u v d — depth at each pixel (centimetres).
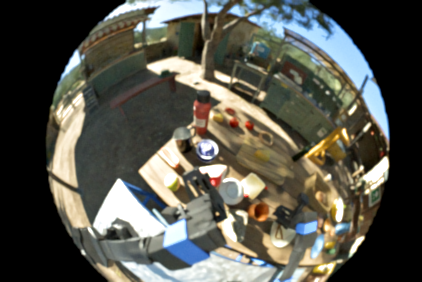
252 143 62.3
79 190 48.2
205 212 12.7
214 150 50.2
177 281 18.7
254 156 57.7
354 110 218.0
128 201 37.9
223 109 77.2
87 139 101.7
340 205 41.2
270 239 34.0
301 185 54.5
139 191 61.8
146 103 174.4
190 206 15.5
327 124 133.9
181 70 285.2
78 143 87.0
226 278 24.3
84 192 58.0
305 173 60.3
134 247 6.9
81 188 56.6
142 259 6.1
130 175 103.3
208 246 9.2
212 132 63.6
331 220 38.9
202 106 44.2
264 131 73.0
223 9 71.4
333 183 153.5
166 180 39.2
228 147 59.9
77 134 93.1
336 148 145.4
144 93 192.6
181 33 270.5
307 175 59.7
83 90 74.9
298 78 135.5
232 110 77.1
